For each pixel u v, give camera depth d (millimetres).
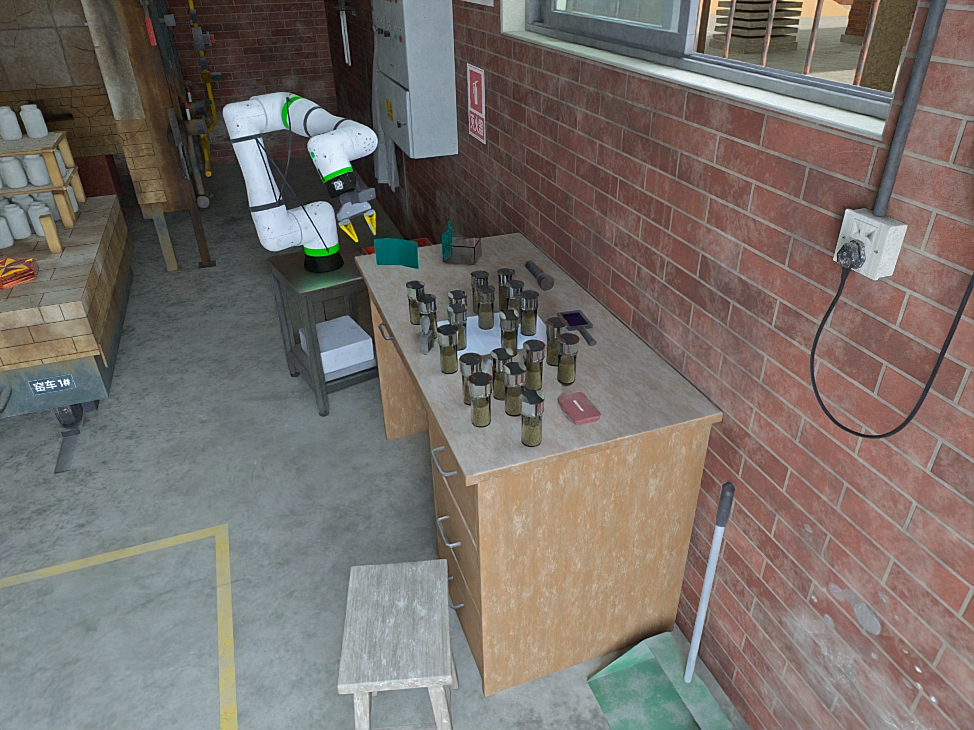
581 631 1770
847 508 1237
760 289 1345
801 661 1444
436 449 1631
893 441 1113
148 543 2238
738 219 1367
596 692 1769
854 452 1196
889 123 1011
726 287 1443
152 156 3800
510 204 2552
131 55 3540
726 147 1360
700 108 1412
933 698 1133
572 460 1456
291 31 5846
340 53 5529
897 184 1018
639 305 1798
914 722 1184
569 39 2060
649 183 1644
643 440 1472
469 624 1771
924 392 1008
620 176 1765
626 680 1794
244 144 2381
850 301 1141
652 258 1695
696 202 1485
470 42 2627
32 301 2380
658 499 1618
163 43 3978
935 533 1071
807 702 1451
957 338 974
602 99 1777
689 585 1830
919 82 934
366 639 1395
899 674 1195
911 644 1157
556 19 2127
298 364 2917
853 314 1141
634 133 1665
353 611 1454
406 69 2824
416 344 1799
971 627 1042
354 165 5952
